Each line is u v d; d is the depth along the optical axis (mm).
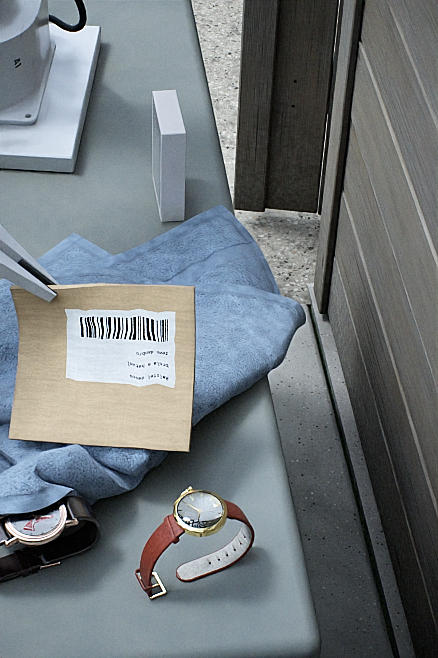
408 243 1586
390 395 1726
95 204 1175
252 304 1084
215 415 1010
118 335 932
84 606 891
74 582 904
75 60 1294
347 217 1913
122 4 1398
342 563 1799
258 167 2200
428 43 1454
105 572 910
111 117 1263
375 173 1727
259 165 2197
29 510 877
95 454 938
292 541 933
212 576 910
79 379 940
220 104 2519
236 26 2703
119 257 1114
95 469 910
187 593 900
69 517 941
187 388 925
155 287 920
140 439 926
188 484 964
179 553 923
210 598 898
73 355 941
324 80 2086
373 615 1744
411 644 1716
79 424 934
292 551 927
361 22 1755
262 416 1011
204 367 1002
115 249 1135
